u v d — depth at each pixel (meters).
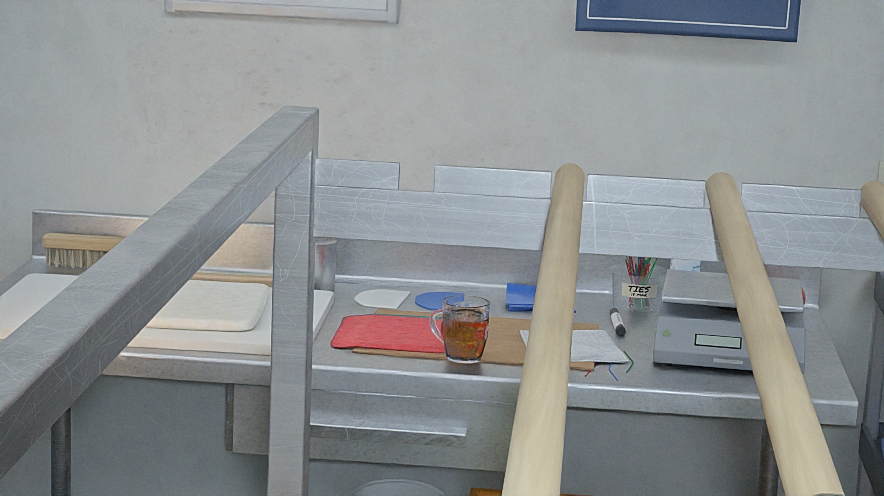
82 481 3.985
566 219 1.068
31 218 3.867
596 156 3.732
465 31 3.701
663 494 3.873
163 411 3.933
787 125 3.684
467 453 3.205
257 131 1.133
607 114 3.712
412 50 3.719
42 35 3.780
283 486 1.274
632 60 3.684
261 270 3.809
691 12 3.620
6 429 0.601
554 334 0.824
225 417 3.924
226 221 0.944
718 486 3.859
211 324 3.283
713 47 3.664
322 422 3.192
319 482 3.936
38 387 0.634
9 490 4.004
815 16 3.633
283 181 1.228
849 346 3.770
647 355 3.331
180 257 0.843
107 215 3.816
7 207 3.866
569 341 0.835
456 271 3.774
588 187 1.221
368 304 3.582
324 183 1.236
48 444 3.973
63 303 0.722
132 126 3.805
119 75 3.784
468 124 3.741
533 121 3.728
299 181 1.227
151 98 3.788
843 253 1.215
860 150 3.682
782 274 3.714
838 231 1.212
